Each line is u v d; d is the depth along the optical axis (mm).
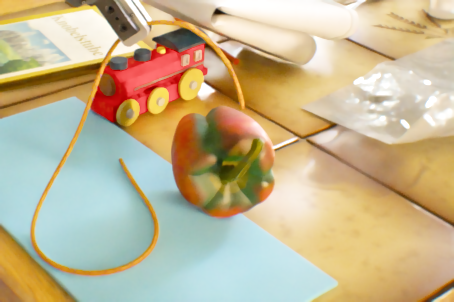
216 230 645
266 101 840
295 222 664
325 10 871
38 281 591
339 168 736
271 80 881
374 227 662
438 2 1047
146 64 794
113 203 671
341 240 645
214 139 635
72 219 651
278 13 811
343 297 588
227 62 635
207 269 604
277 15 810
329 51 951
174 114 810
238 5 767
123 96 777
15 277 594
